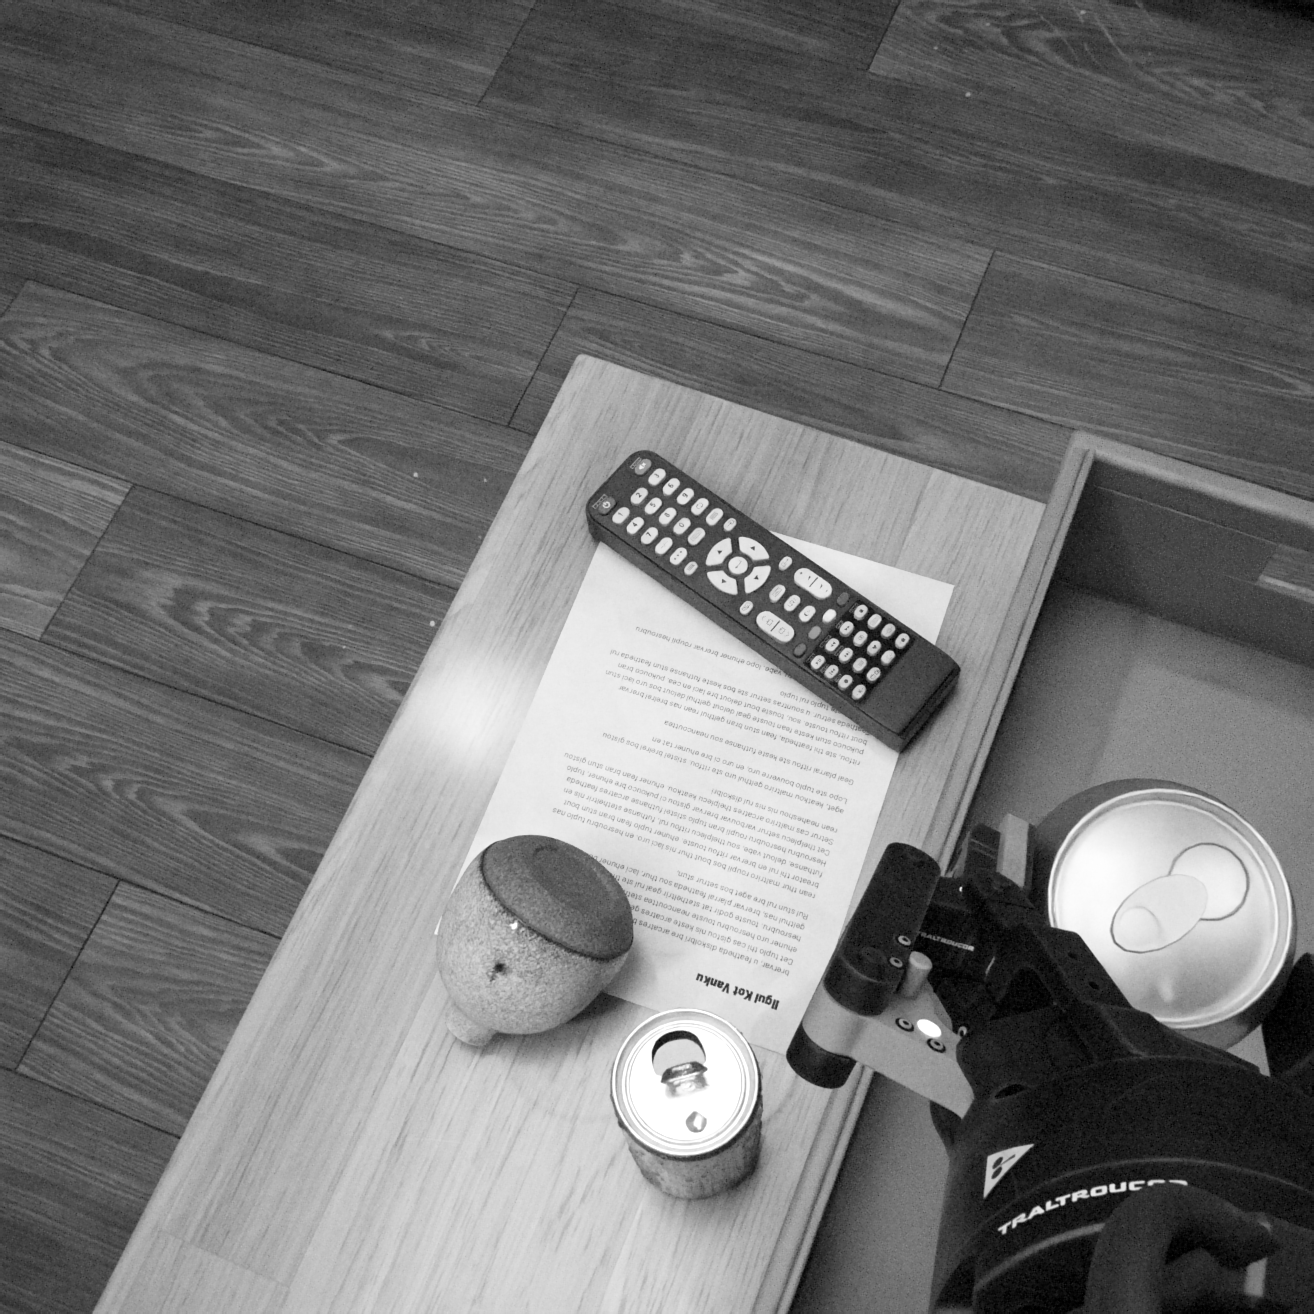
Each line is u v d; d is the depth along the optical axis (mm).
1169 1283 223
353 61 2002
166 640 1707
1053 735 782
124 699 1683
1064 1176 247
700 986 746
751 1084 604
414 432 1796
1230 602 772
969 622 813
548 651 813
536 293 1862
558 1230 708
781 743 790
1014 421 1779
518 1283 700
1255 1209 232
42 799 1643
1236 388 1786
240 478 1780
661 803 780
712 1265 700
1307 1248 218
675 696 801
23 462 1796
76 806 1639
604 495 821
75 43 2026
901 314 1836
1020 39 1984
